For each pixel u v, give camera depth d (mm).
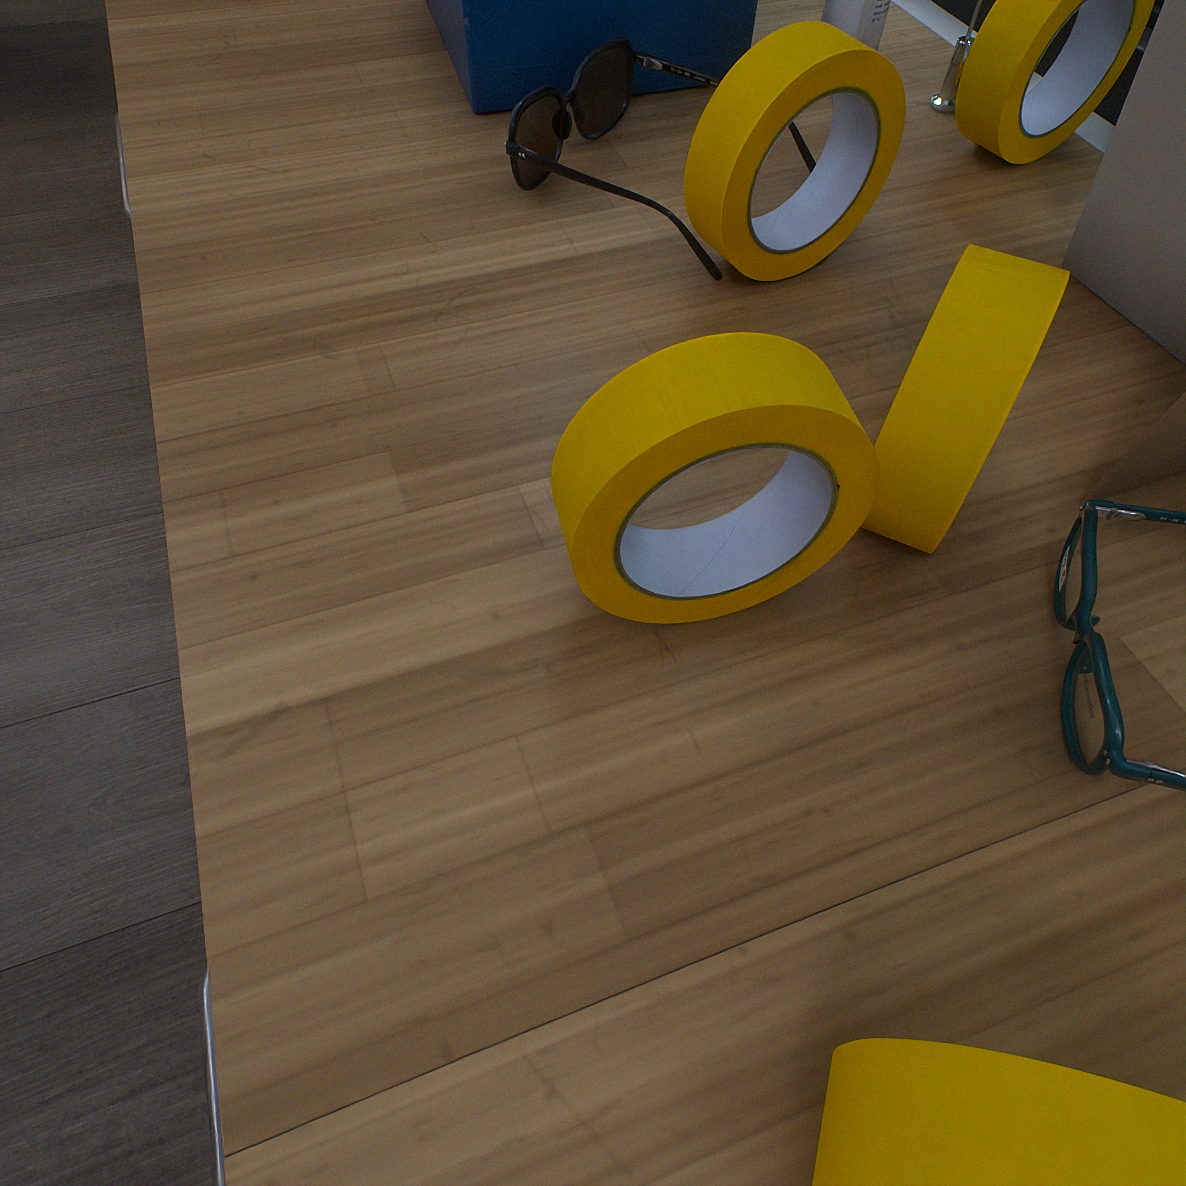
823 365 281
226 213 501
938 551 359
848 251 488
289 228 493
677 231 498
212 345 431
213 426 396
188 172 526
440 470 382
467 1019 251
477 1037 248
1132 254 434
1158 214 411
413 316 448
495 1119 237
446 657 324
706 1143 234
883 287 468
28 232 1284
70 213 1317
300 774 296
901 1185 159
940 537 309
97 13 1733
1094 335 445
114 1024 661
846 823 288
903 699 317
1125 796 296
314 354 428
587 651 327
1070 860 282
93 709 819
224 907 269
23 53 1623
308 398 409
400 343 434
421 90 595
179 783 776
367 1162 231
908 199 521
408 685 317
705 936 266
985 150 557
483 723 308
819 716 312
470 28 532
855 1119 177
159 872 729
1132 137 408
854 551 358
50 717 814
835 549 318
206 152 541
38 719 813
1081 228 457
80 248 1264
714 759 301
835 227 460
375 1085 241
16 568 917
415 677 319
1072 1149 146
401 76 607
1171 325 429
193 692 314
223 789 292
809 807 291
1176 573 354
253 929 265
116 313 1176
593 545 280
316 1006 253
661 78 589
